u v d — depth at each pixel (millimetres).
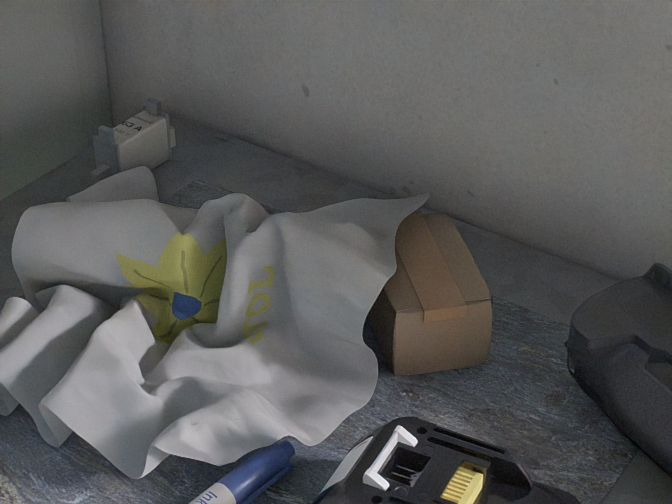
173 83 950
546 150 781
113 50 972
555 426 679
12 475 650
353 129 866
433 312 686
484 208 832
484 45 771
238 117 926
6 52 890
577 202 786
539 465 655
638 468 655
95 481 647
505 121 789
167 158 898
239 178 882
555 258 804
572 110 756
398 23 801
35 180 880
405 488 579
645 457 661
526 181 801
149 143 876
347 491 578
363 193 866
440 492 577
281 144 914
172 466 655
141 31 943
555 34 738
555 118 766
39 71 922
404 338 694
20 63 904
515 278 787
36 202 858
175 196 862
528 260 803
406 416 685
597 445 667
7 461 658
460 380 709
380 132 853
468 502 581
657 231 762
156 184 876
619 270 792
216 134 931
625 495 639
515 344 734
